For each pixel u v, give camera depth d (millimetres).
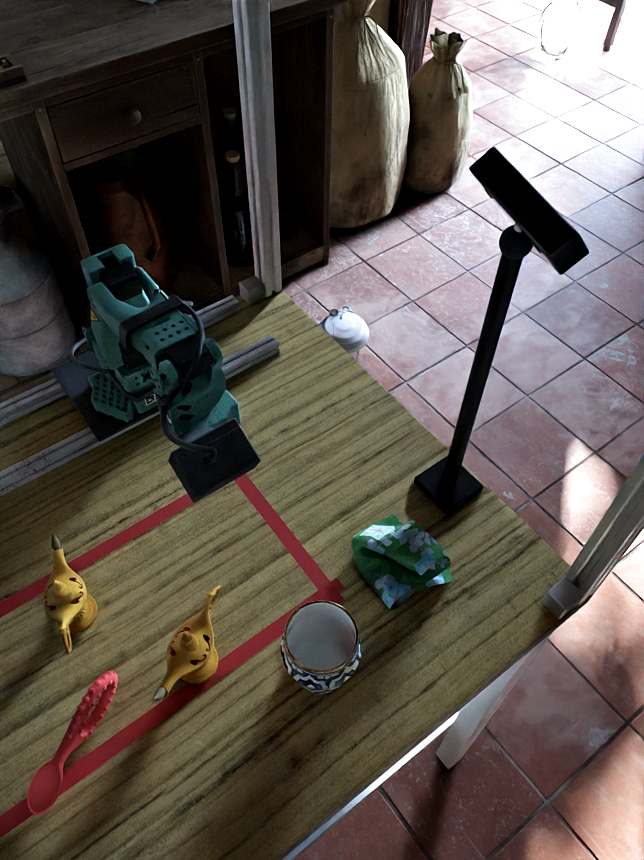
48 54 1478
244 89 829
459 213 2555
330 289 2298
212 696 706
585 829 1352
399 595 748
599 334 2176
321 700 704
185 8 1620
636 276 2345
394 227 2501
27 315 1793
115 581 782
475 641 742
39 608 762
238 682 714
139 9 1616
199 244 2130
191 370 610
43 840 628
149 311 653
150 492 853
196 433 632
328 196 2160
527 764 1422
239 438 617
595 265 2379
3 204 1914
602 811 1371
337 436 907
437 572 766
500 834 1346
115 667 723
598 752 1439
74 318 2079
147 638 742
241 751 674
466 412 733
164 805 646
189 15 1598
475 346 2142
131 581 782
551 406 1999
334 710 698
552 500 1806
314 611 695
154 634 745
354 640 690
